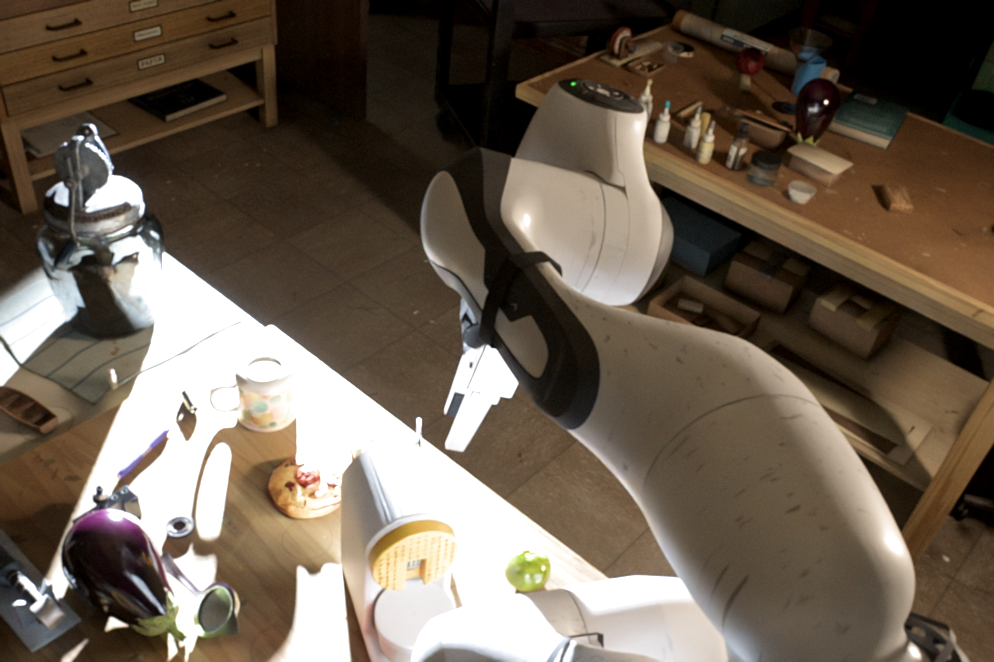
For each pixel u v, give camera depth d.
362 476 1.067
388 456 1.076
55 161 1.353
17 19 2.716
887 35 4.377
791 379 0.499
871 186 2.201
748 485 0.436
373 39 4.384
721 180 2.149
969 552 2.371
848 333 2.621
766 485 0.432
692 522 0.449
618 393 0.508
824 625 0.407
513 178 0.646
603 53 2.635
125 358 1.479
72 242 1.345
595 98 0.703
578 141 0.708
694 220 2.917
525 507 2.336
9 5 2.679
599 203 0.664
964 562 2.345
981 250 2.031
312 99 3.868
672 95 2.470
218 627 1.116
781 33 4.972
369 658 1.109
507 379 0.856
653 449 0.486
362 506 1.047
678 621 0.739
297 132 3.647
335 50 3.640
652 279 0.690
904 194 2.141
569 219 0.652
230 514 1.247
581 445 2.518
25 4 2.711
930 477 2.298
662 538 0.477
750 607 0.416
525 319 0.557
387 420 1.407
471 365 0.859
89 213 1.364
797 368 2.537
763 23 4.589
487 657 0.691
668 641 0.728
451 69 4.221
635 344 0.514
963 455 2.091
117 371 1.455
